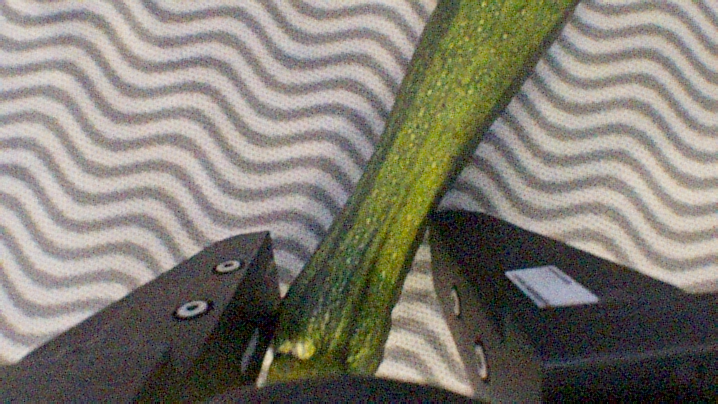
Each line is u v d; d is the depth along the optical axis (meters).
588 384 0.050
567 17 0.130
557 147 0.153
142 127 0.151
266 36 0.156
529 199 0.150
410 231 0.125
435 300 0.146
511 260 0.093
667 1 0.159
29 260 0.145
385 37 0.156
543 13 0.122
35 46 0.154
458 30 0.122
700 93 0.156
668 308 0.057
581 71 0.156
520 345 0.056
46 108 0.151
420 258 0.148
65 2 0.156
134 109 0.152
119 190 0.149
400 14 0.157
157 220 0.148
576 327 0.056
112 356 0.062
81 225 0.147
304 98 0.153
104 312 0.093
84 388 0.056
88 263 0.146
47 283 0.145
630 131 0.154
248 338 0.101
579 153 0.152
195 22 0.156
